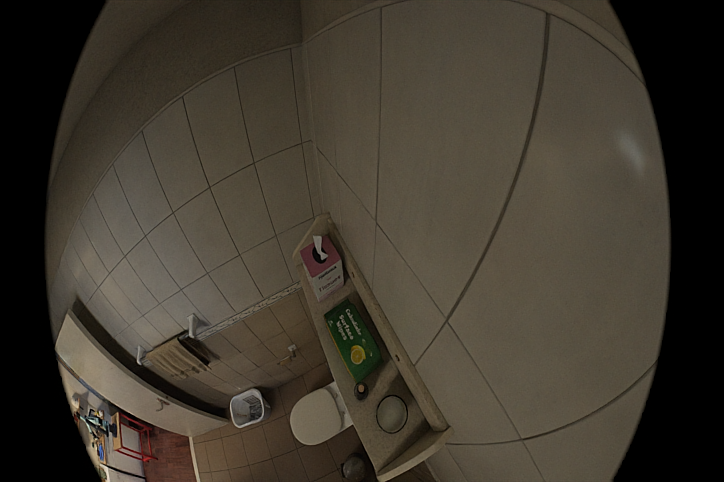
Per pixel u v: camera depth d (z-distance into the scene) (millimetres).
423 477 605
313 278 549
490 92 97
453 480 308
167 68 220
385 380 472
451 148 155
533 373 105
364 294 526
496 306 149
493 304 152
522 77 67
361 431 388
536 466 74
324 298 634
